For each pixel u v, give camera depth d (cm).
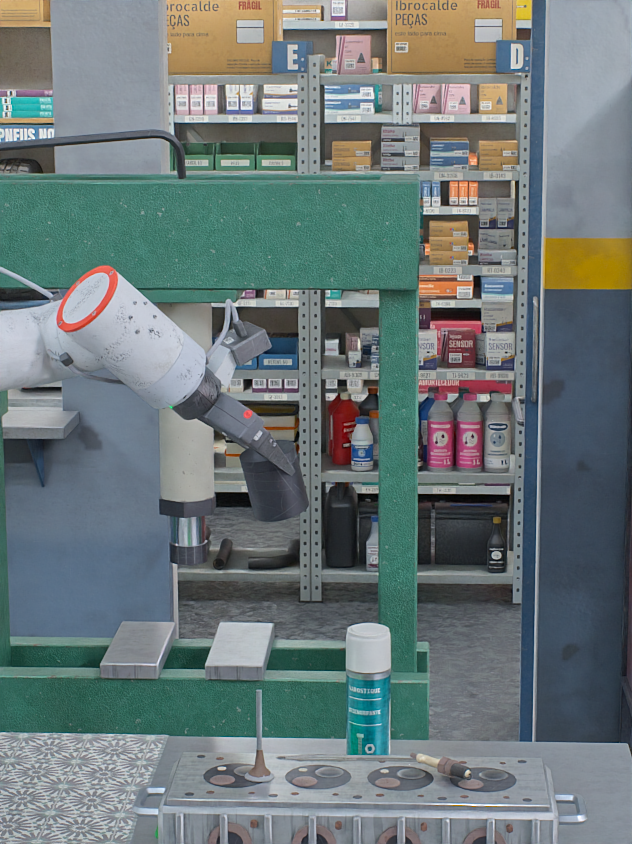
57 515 468.1
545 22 459.0
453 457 629.5
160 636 308.4
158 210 283.3
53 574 471.1
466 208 735.8
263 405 648.4
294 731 296.7
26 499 467.8
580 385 455.0
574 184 446.0
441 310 785.3
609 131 443.2
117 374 191.9
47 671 299.2
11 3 731.9
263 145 622.8
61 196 283.6
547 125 444.5
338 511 635.8
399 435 291.4
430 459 627.5
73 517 468.0
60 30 445.6
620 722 468.2
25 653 313.1
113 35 445.1
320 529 630.8
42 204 284.0
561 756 257.3
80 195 283.5
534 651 481.8
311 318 617.5
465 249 611.8
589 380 454.6
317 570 633.6
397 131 606.1
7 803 241.6
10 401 473.3
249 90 732.7
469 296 743.3
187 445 294.9
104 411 462.5
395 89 728.3
